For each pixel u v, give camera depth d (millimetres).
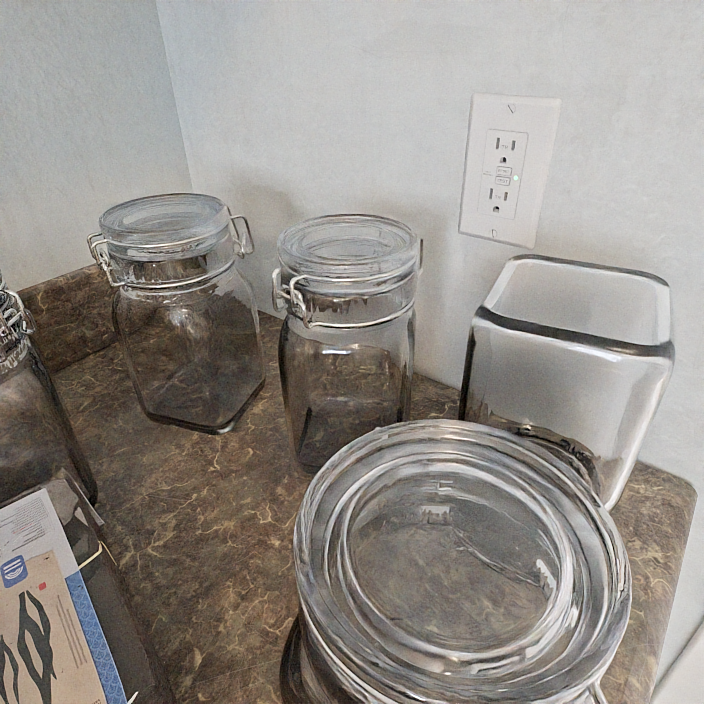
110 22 518
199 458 460
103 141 551
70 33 493
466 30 373
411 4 388
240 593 352
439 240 471
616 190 363
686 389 398
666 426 422
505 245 434
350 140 479
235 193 614
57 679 249
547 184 390
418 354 555
